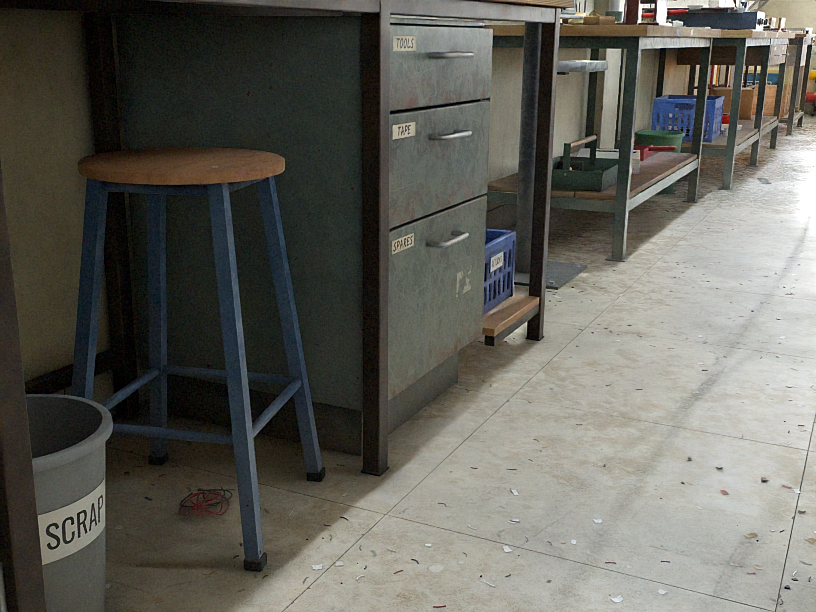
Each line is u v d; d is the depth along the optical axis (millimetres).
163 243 1593
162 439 1729
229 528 1526
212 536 1502
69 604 1200
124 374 1927
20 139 1681
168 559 1435
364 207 1592
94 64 1769
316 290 1722
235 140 1720
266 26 1636
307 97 1634
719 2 7542
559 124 4489
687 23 5133
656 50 6131
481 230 2062
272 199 1509
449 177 1869
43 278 1768
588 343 2474
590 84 4728
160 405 1699
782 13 10150
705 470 1751
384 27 1514
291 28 1616
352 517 1564
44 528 1144
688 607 1330
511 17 2014
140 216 1860
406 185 1700
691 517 1579
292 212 1704
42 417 1311
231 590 1357
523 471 1737
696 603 1340
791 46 8776
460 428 1925
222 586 1366
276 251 1541
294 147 1670
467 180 1954
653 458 1798
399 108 1636
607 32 3202
